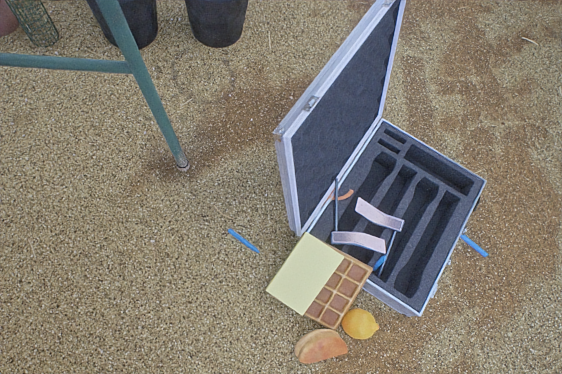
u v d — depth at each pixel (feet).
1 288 2.223
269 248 2.454
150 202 2.482
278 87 2.880
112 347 2.173
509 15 3.371
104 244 2.364
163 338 2.215
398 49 3.118
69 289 2.256
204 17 2.641
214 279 2.355
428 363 2.308
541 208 2.744
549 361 2.381
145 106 2.717
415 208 2.613
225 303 2.313
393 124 2.866
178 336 2.226
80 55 2.809
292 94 2.871
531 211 2.728
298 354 2.196
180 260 2.375
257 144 2.700
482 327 2.413
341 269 2.235
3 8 2.658
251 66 2.921
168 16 3.007
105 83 2.749
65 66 1.597
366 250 2.478
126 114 2.681
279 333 2.285
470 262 2.553
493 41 3.248
